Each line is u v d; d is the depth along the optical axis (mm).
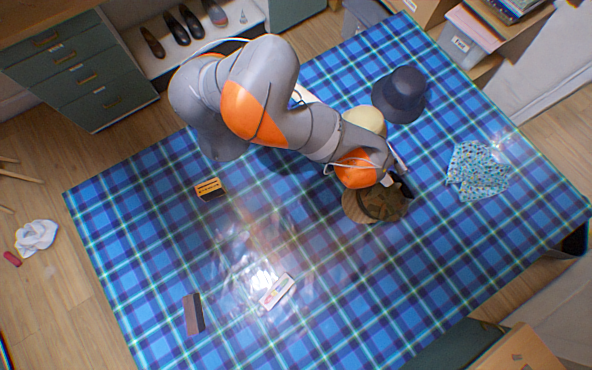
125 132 2130
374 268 1132
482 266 1136
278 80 558
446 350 1191
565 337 1370
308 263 1136
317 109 662
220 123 1047
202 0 2099
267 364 1035
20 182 2016
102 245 1151
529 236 1171
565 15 1372
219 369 1029
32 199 1982
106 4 1912
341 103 1342
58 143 2102
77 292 1812
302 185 1227
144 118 2164
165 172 1241
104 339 1737
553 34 1452
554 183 1236
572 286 1665
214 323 1072
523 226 1182
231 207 1198
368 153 787
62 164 2056
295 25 2422
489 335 1101
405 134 1299
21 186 2008
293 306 1090
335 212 1195
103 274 1120
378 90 1324
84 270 1850
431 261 1140
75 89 1690
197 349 1047
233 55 648
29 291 1812
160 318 1076
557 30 1430
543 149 2110
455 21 1527
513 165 1259
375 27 1470
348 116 1205
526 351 943
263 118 573
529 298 1816
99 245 1151
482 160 1217
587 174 2056
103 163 2060
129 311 1082
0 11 1308
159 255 1141
